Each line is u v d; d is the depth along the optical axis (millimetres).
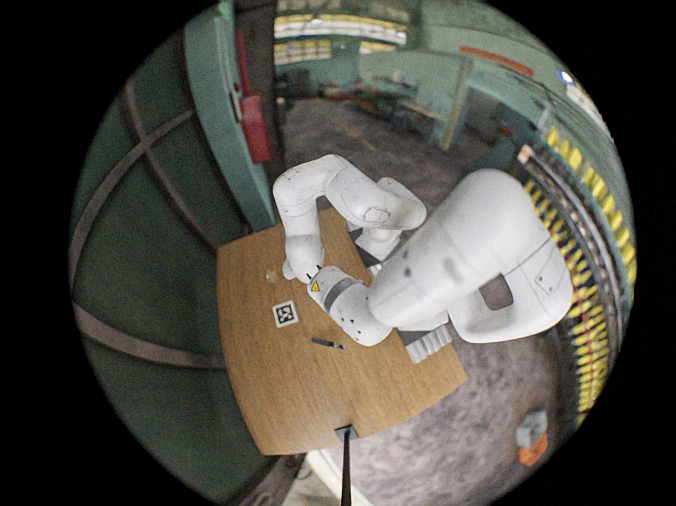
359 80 4166
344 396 428
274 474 244
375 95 3481
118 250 170
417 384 444
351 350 510
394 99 3613
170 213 493
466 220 100
